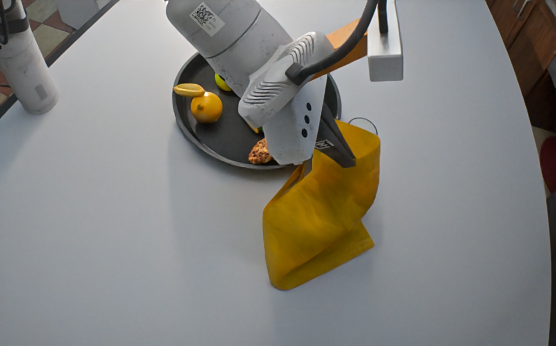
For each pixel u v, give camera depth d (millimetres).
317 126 301
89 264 441
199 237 487
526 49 999
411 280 408
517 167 535
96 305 393
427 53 818
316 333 366
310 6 968
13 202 506
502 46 849
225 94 710
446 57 807
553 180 779
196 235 489
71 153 594
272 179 566
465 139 606
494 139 598
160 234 488
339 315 383
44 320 362
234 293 419
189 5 254
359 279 423
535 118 955
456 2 1030
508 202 479
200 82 735
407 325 353
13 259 428
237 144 617
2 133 616
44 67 630
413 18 940
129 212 514
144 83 735
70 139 618
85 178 557
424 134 624
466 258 416
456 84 730
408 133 629
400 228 480
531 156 549
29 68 583
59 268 430
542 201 460
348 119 662
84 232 481
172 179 565
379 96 707
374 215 503
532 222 432
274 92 238
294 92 240
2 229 464
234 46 266
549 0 836
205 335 370
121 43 835
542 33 896
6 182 534
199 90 620
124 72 759
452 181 536
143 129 643
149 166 583
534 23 962
